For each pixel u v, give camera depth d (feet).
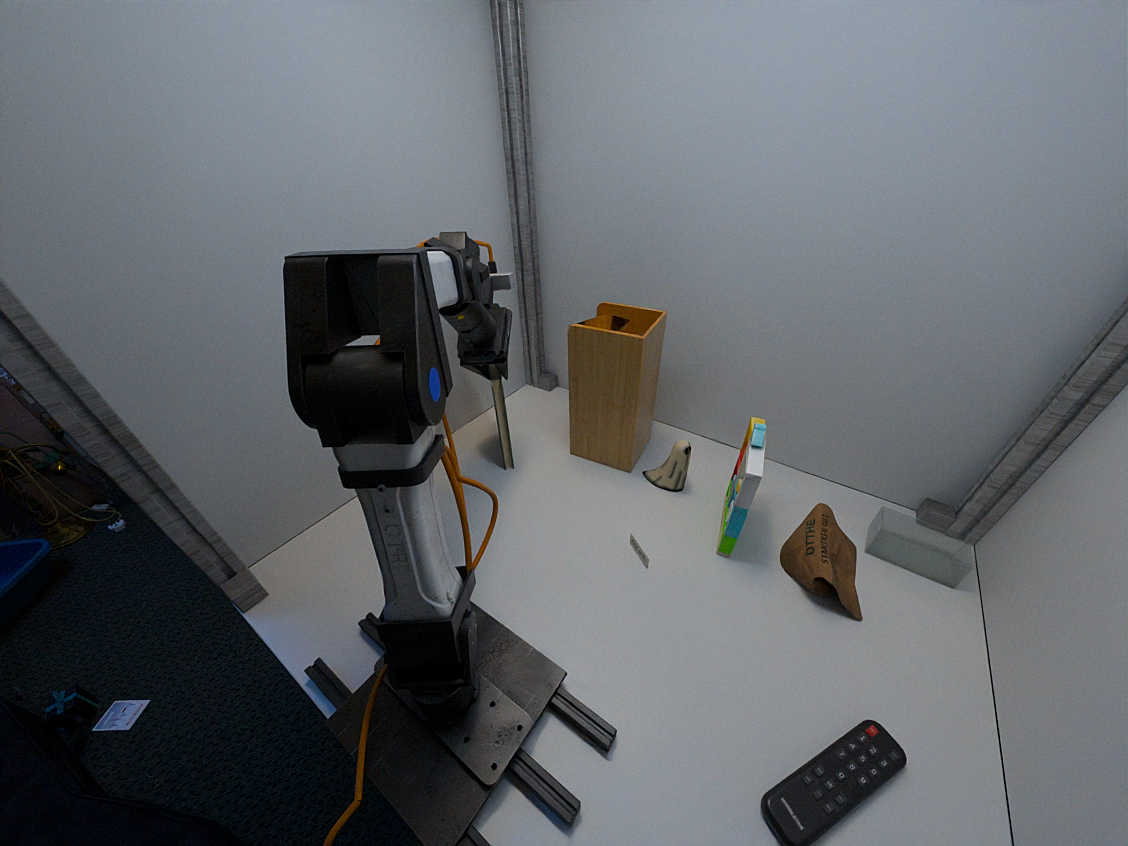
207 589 4.891
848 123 1.712
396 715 1.485
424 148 2.127
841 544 2.005
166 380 1.590
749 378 2.527
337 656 1.737
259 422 1.914
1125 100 1.323
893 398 2.135
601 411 2.461
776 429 2.597
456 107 2.197
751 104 1.859
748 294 2.281
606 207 2.491
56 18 1.139
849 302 2.031
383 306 0.899
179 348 1.590
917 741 1.475
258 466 1.975
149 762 3.547
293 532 2.240
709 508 2.390
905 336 1.972
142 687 4.030
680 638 1.783
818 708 1.563
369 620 1.807
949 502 2.237
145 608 4.703
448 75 2.103
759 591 1.959
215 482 1.846
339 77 1.723
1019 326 1.730
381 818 3.242
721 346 2.525
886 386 2.125
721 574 2.036
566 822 1.272
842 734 1.495
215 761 3.548
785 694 1.602
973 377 1.904
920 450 2.187
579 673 1.673
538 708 1.498
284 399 1.971
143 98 1.312
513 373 3.382
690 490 2.511
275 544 2.178
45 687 4.039
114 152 1.300
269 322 1.811
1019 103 1.443
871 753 1.398
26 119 1.153
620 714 1.554
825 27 1.612
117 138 1.296
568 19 2.099
